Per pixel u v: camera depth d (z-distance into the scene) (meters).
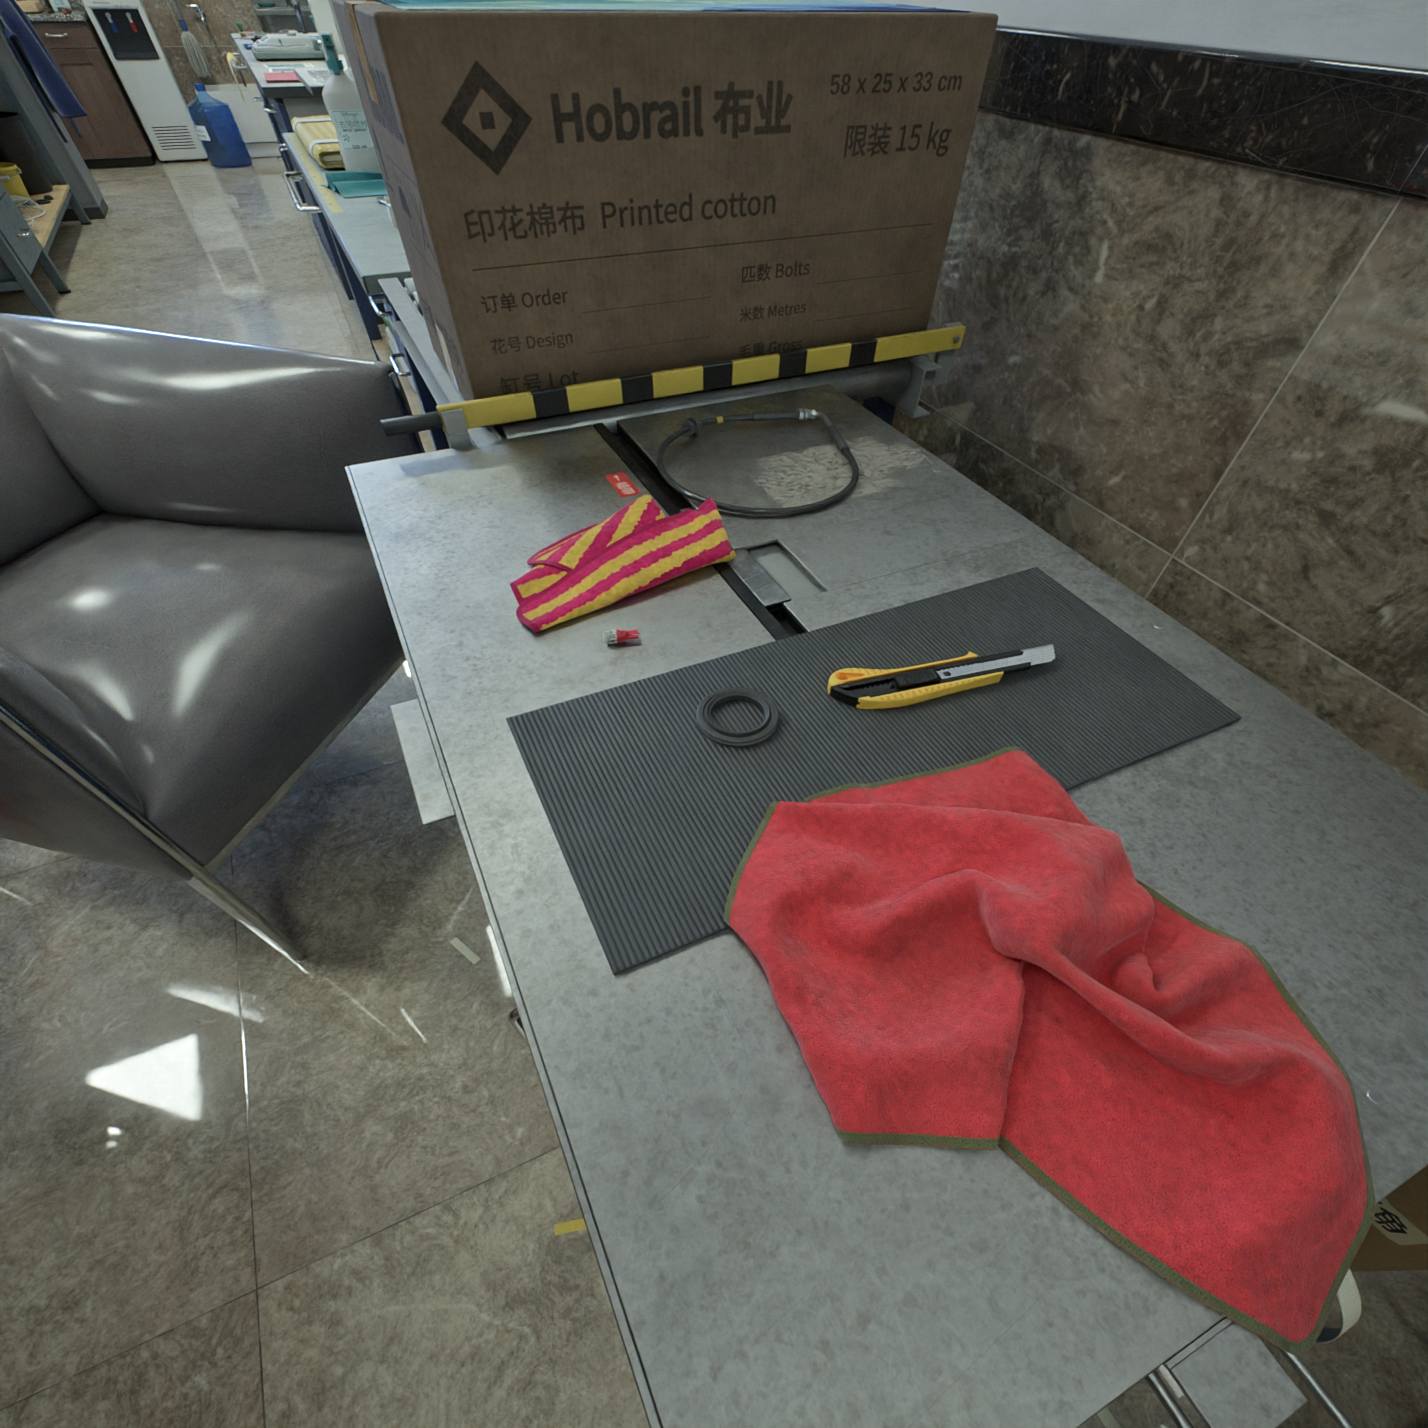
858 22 0.679
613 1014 0.369
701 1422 0.268
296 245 3.789
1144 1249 0.304
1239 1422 0.271
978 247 1.001
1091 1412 0.272
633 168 0.691
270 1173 0.933
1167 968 0.384
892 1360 0.281
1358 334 0.663
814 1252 0.303
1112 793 0.474
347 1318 0.837
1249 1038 0.346
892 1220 0.312
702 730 0.496
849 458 0.767
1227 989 0.378
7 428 1.049
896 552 0.662
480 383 0.778
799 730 0.502
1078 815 0.452
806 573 0.657
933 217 0.851
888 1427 0.268
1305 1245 0.304
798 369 0.897
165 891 1.206
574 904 0.412
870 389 0.976
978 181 0.964
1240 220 0.714
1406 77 0.571
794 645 0.564
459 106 0.607
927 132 0.778
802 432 0.825
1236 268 0.732
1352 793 0.478
